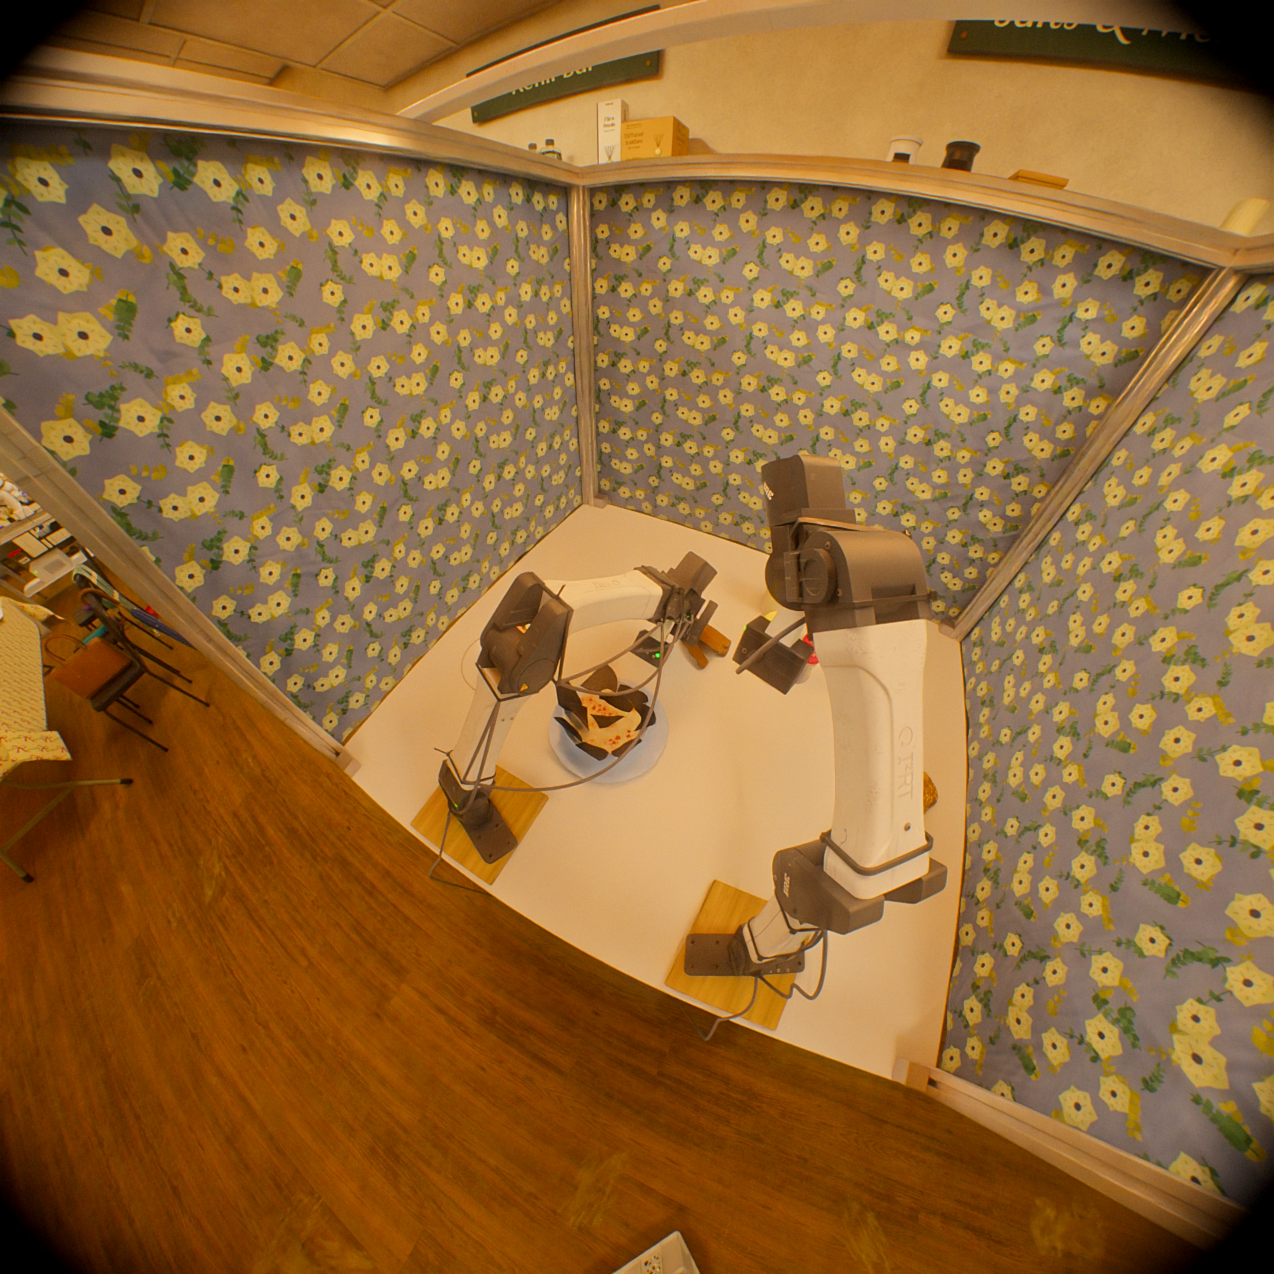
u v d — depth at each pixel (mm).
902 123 611
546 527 1209
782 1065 869
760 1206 614
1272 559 217
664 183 565
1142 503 401
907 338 595
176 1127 587
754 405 880
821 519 253
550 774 740
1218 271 258
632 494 1271
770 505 297
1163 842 257
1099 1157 156
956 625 952
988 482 694
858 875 210
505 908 1216
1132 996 218
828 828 665
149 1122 576
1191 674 282
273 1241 477
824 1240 546
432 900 1207
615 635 962
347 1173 612
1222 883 192
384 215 380
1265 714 201
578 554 1156
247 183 241
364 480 596
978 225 398
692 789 725
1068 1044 249
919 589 214
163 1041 721
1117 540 442
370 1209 565
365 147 298
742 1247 552
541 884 607
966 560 843
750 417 909
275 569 500
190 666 1820
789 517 278
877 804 209
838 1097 786
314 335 399
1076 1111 206
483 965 1078
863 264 535
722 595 1056
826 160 414
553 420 1008
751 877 616
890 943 517
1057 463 574
